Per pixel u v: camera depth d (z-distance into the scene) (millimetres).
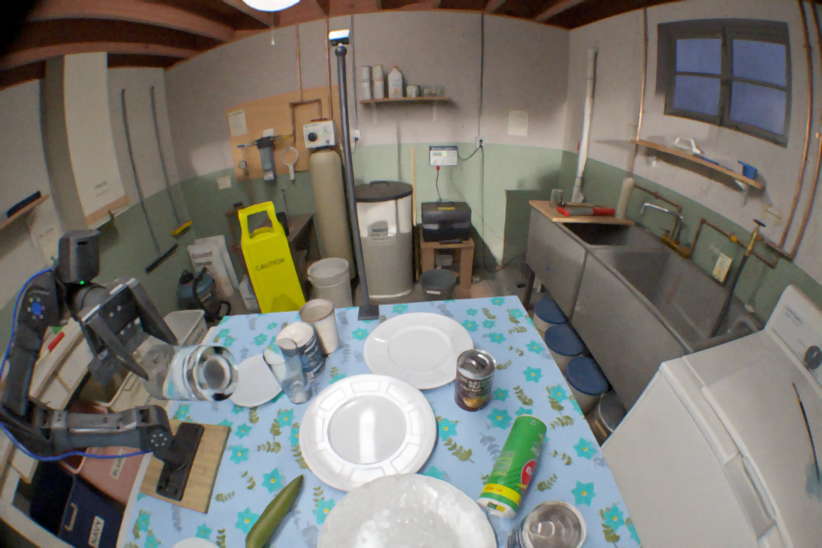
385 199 1777
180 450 394
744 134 592
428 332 772
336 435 516
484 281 2494
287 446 495
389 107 1847
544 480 441
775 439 251
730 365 446
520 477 396
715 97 712
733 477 263
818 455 163
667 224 1180
